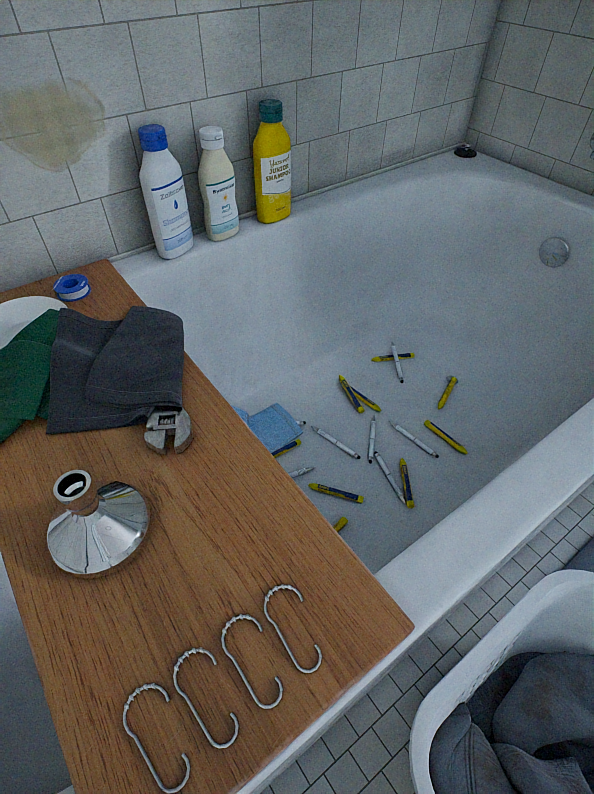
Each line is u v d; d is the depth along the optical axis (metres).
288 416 1.043
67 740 0.343
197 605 0.408
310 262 1.020
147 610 0.405
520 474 0.523
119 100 0.677
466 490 0.926
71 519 0.420
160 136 0.685
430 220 1.135
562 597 0.724
